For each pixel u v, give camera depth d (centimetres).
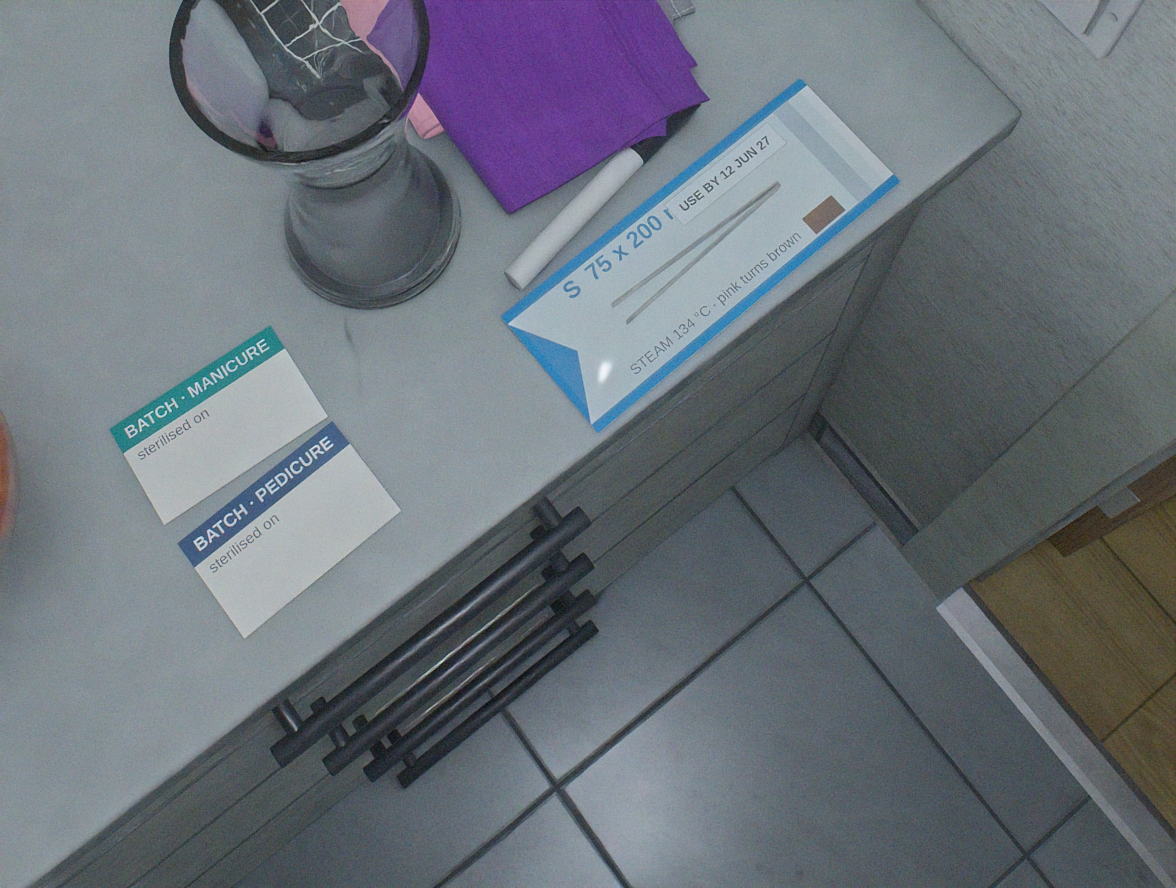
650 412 85.5
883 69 90.8
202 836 113.1
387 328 85.5
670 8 91.7
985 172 99.0
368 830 157.4
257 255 87.3
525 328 85.1
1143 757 158.5
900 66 90.9
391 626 98.0
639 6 90.0
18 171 89.5
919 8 92.3
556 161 87.9
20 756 77.5
